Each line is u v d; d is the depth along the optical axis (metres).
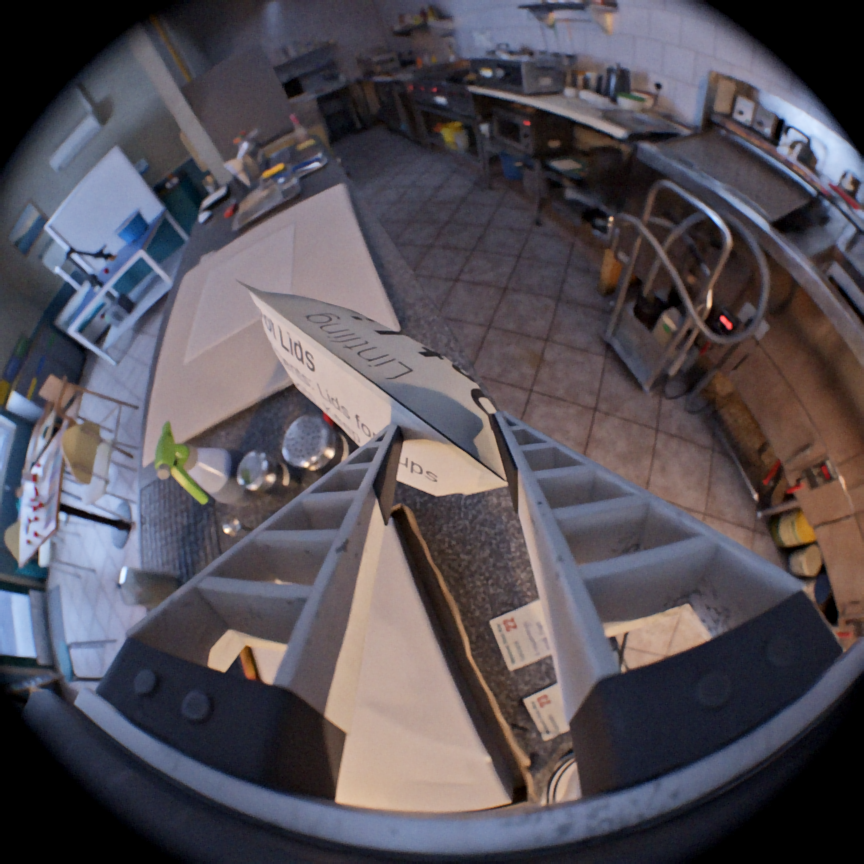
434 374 0.124
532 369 1.468
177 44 0.869
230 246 0.890
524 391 1.432
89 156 1.496
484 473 0.099
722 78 0.413
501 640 0.343
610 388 1.351
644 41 0.626
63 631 1.393
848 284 0.427
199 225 1.199
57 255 2.116
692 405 1.230
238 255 0.834
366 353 0.121
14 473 1.718
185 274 0.953
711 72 0.407
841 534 0.483
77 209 1.628
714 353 0.946
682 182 0.674
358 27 2.286
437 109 1.988
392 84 2.273
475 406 0.122
